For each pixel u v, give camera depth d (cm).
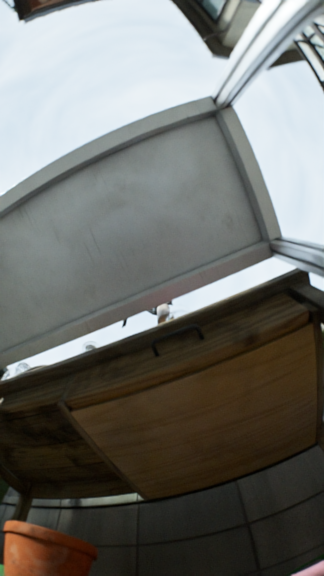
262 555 39.4
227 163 47.1
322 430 55.6
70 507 79.2
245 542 46.8
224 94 34.3
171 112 40.5
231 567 39.4
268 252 49.4
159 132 44.3
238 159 44.8
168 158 46.8
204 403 46.2
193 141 45.7
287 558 34.0
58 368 57.1
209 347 44.8
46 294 55.5
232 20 285.6
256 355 42.9
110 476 72.3
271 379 44.9
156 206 50.0
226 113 40.4
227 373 44.0
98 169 47.2
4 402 55.4
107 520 70.7
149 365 47.4
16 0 113.1
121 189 48.7
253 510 57.2
